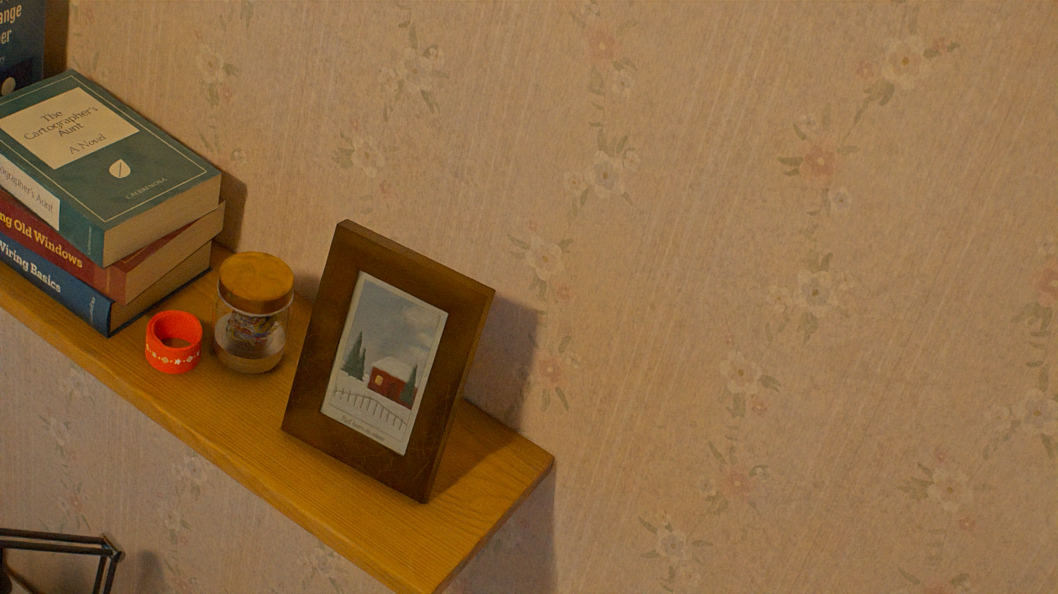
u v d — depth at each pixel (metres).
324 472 1.067
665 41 0.946
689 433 1.072
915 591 1.021
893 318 0.941
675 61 0.949
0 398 1.576
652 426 1.088
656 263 1.024
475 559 1.255
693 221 0.993
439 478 1.094
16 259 1.139
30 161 1.104
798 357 0.993
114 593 1.615
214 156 1.220
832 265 0.949
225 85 1.178
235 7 1.137
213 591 1.499
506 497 1.096
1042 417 0.910
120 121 1.181
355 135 1.125
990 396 0.925
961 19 0.833
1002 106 0.841
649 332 1.053
